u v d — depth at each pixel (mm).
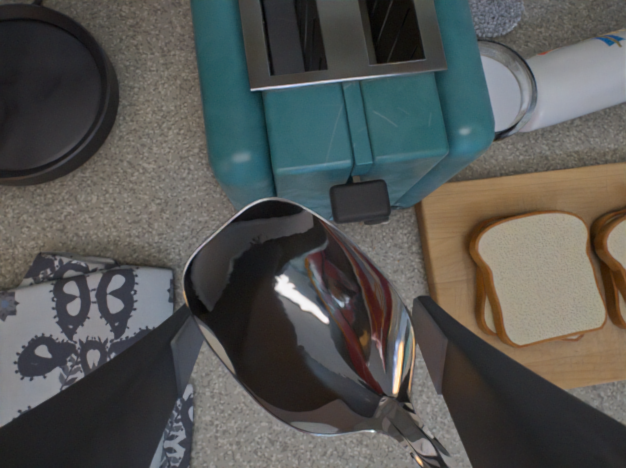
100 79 394
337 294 106
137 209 391
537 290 354
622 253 364
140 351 80
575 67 364
